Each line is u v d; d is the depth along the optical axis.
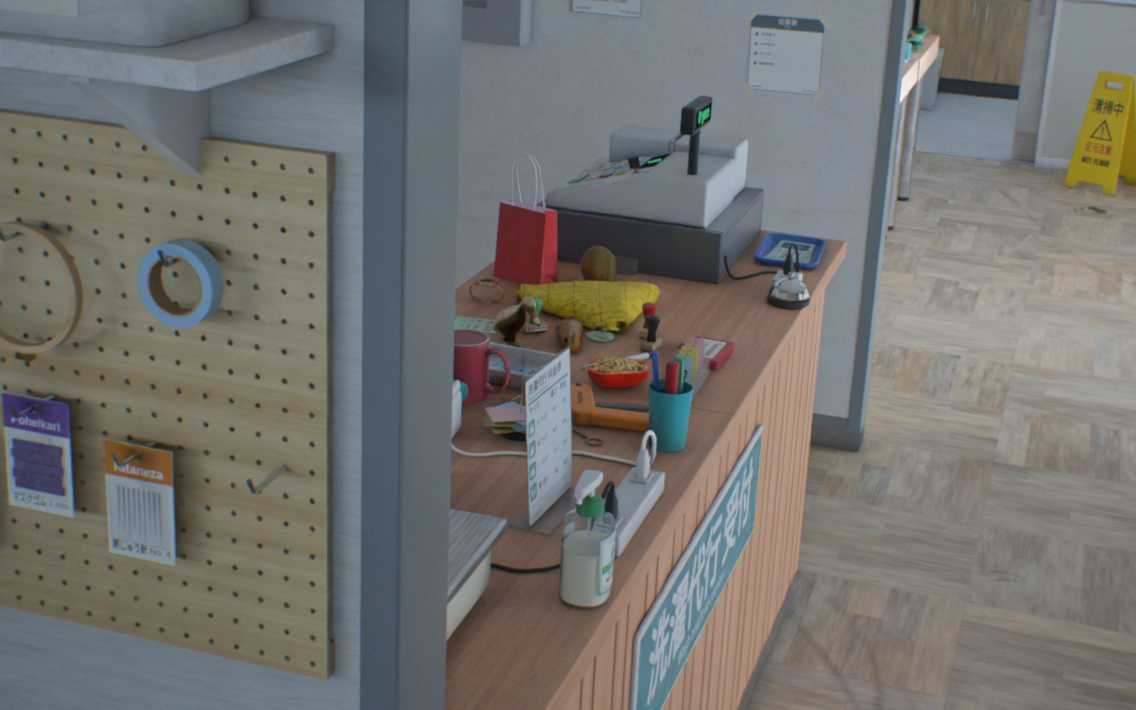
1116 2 8.220
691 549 2.504
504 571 2.009
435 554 1.420
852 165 4.506
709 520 2.615
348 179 1.262
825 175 4.537
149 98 1.194
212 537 1.376
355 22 1.223
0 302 1.379
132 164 1.296
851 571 4.013
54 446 1.364
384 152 1.242
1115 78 8.045
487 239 4.907
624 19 4.586
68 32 1.094
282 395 1.315
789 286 3.081
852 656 3.619
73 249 1.336
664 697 2.459
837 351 4.671
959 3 10.321
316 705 1.416
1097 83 8.096
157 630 1.422
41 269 1.351
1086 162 8.112
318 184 1.250
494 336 2.838
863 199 4.524
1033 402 5.212
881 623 3.771
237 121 1.277
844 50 4.424
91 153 1.305
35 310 1.365
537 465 2.123
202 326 1.319
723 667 3.003
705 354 2.759
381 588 1.357
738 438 2.829
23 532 1.437
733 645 3.088
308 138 1.262
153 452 1.337
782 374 3.187
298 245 1.271
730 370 2.742
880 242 4.543
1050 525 4.334
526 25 4.621
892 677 3.543
